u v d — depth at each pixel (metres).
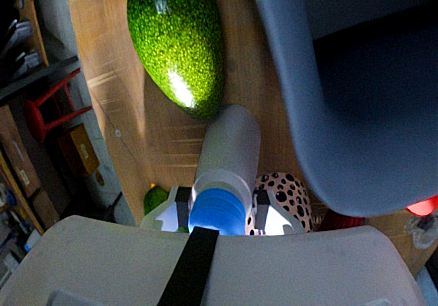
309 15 0.132
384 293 0.051
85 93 1.242
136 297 0.058
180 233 0.085
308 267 0.068
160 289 0.061
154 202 0.229
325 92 0.073
